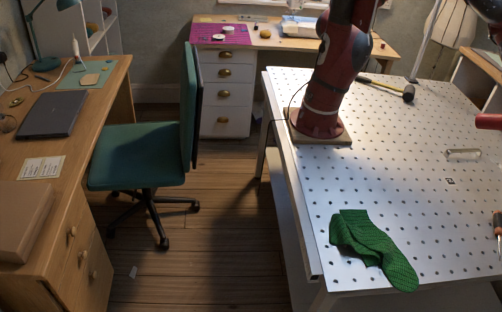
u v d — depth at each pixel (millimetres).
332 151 1137
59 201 936
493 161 1139
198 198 1967
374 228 885
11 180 993
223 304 1498
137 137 1625
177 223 1829
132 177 1416
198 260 1664
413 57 2426
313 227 896
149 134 1634
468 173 1079
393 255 820
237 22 2089
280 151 1178
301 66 2522
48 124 1180
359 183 1025
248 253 1701
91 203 1914
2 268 765
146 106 2679
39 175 1011
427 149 1171
